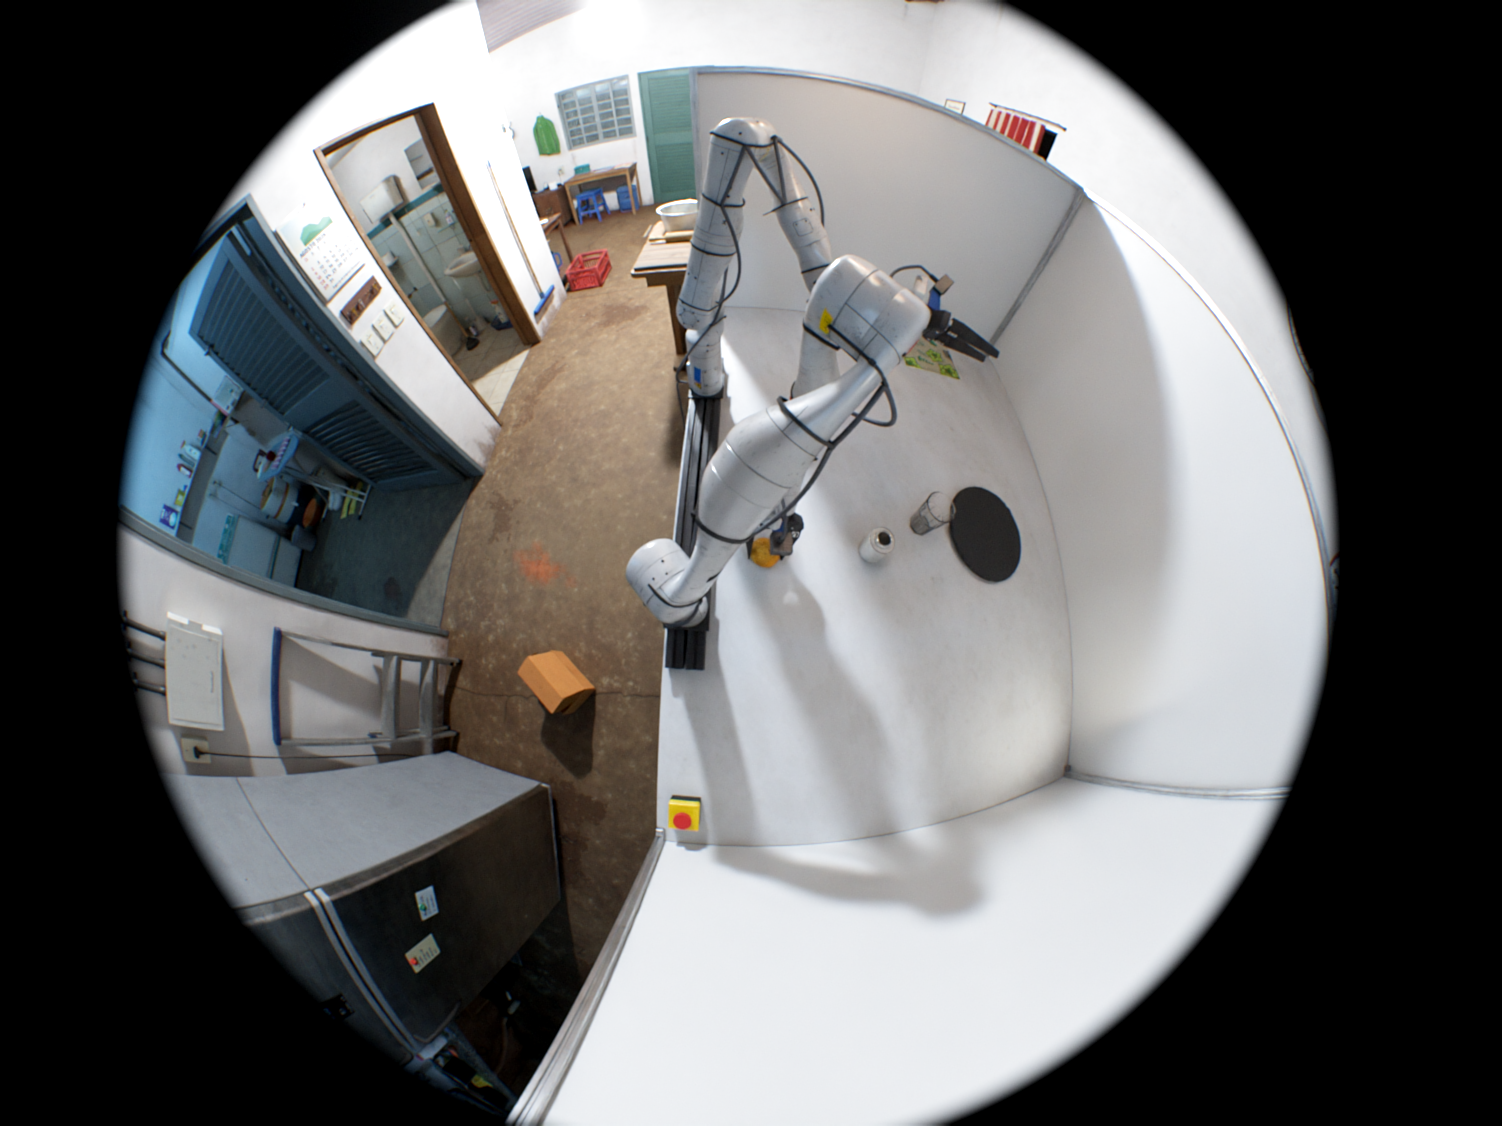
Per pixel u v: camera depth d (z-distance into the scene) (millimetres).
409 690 1132
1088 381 622
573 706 1313
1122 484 555
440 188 947
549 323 2217
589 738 1351
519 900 718
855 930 302
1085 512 719
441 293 1848
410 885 332
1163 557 409
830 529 872
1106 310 447
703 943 295
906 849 532
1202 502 268
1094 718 574
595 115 1715
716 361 839
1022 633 771
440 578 1580
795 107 398
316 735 535
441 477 1676
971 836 505
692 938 305
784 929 328
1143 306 299
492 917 542
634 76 1235
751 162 309
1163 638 383
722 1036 113
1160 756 282
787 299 1116
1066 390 732
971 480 923
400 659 1069
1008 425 1005
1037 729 676
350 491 1792
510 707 1380
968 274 823
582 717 1381
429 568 1598
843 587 825
